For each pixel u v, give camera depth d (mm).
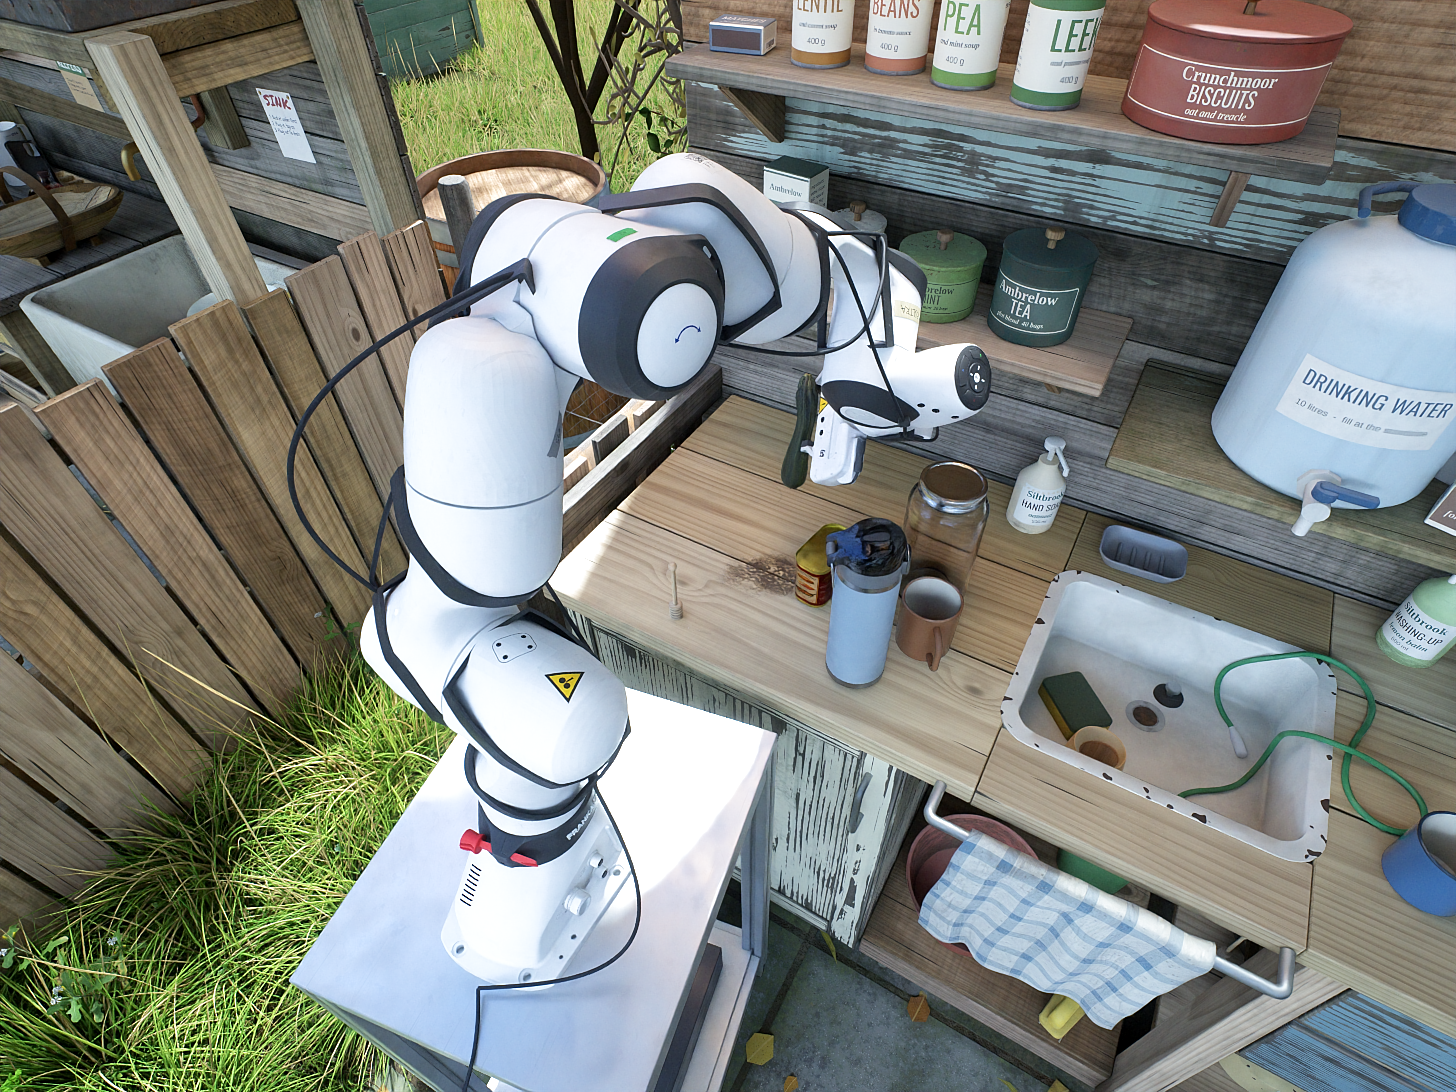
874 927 1593
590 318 487
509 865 780
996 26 856
